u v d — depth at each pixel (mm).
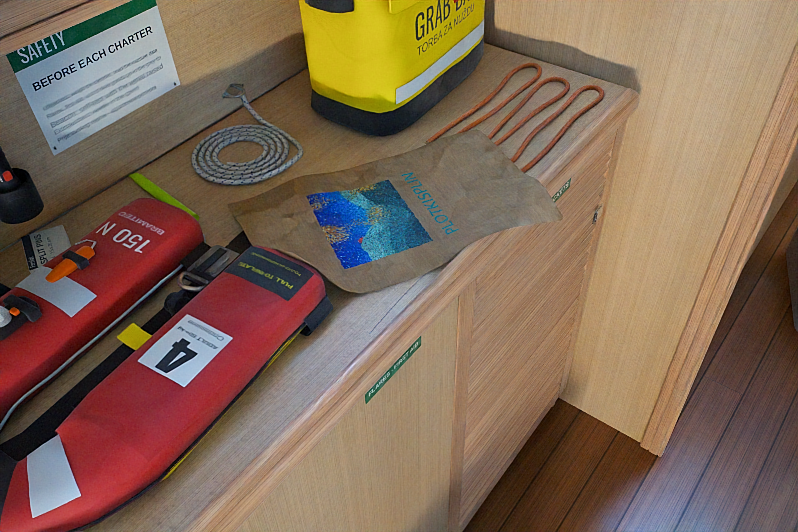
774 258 2162
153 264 835
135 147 1034
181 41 1023
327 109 1099
